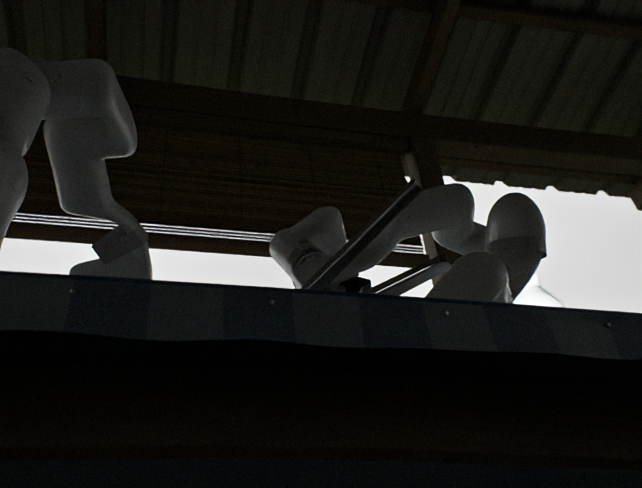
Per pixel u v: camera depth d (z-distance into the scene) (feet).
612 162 9.517
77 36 8.718
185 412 2.071
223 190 7.725
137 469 2.672
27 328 1.861
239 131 8.397
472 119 10.225
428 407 2.251
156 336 1.941
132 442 1.986
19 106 3.160
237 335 1.972
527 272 4.346
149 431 2.014
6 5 8.449
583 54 9.575
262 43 8.988
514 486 3.075
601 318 2.332
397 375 2.301
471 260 4.073
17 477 2.624
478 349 2.129
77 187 4.056
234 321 2.009
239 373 2.185
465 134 9.133
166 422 2.040
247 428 2.079
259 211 7.641
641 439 2.349
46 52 8.836
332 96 9.605
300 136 8.526
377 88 9.591
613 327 2.316
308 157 8.450
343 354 2.208
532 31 9.263
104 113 3.730
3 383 2.020
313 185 8.098
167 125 8.254
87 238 6.902
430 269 2.719
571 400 2.386
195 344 2.101
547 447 2.254
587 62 9.675
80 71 3.637
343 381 2.244
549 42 9.404
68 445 1.948
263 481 2.849
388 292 2.782
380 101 9.744
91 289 1.995
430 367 2.306
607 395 2.431
